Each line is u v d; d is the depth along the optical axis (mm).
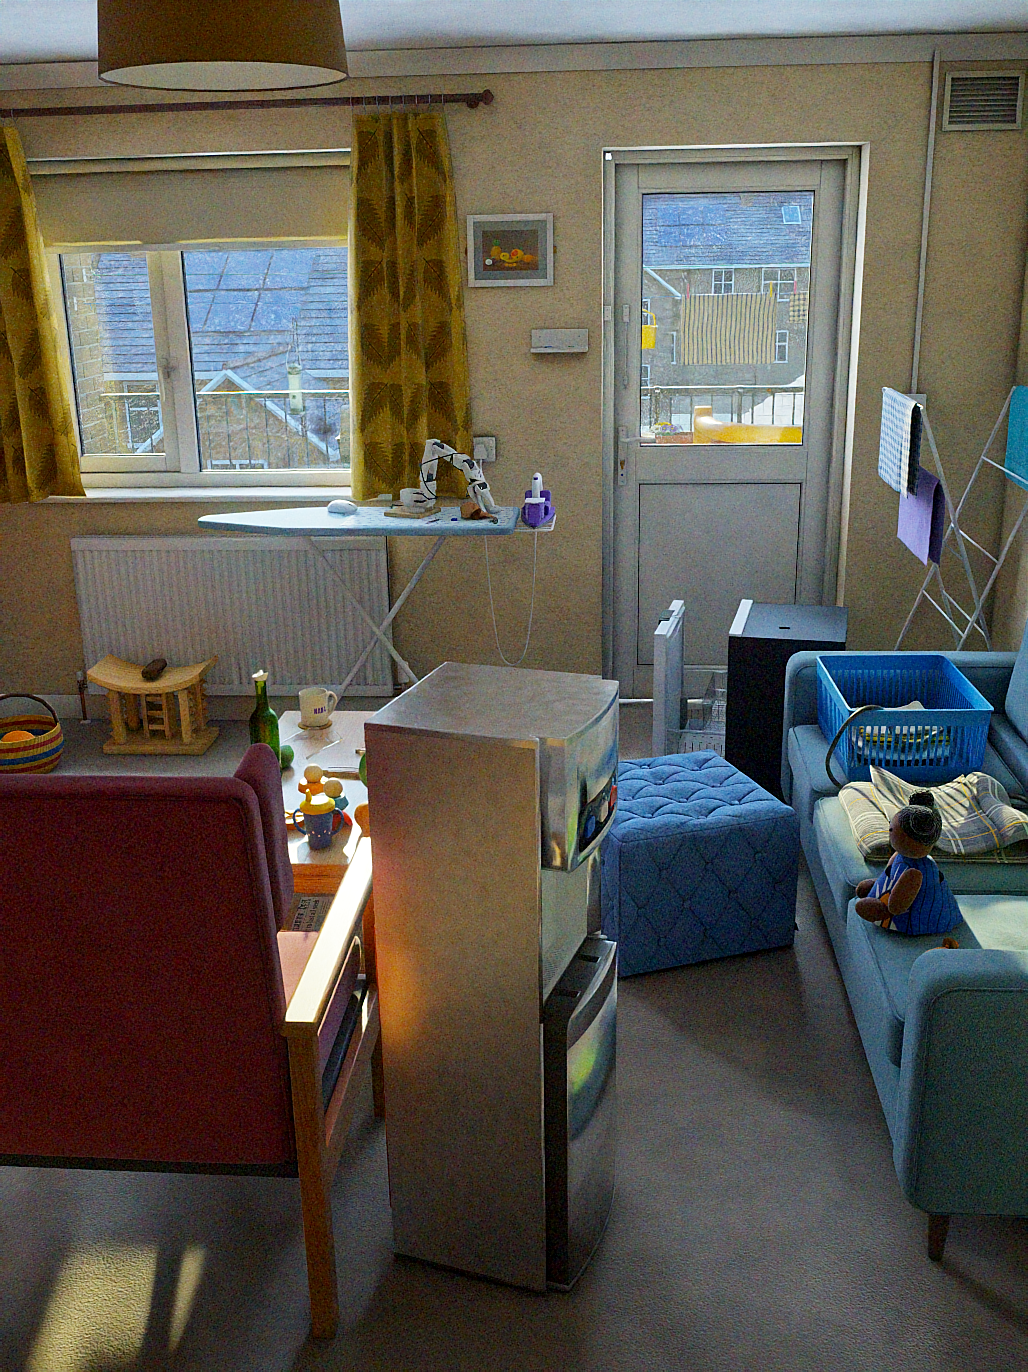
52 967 2011
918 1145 2281
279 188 4712
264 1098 2111
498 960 2149
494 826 2076
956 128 4419
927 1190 2296
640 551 5222
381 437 4872
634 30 4140
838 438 4946
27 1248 2474
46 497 4963
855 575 4930
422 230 4607
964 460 4769
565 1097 2211
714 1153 2703
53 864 1924
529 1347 2230
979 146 4441
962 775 3245
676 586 5255
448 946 2175
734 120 4476
